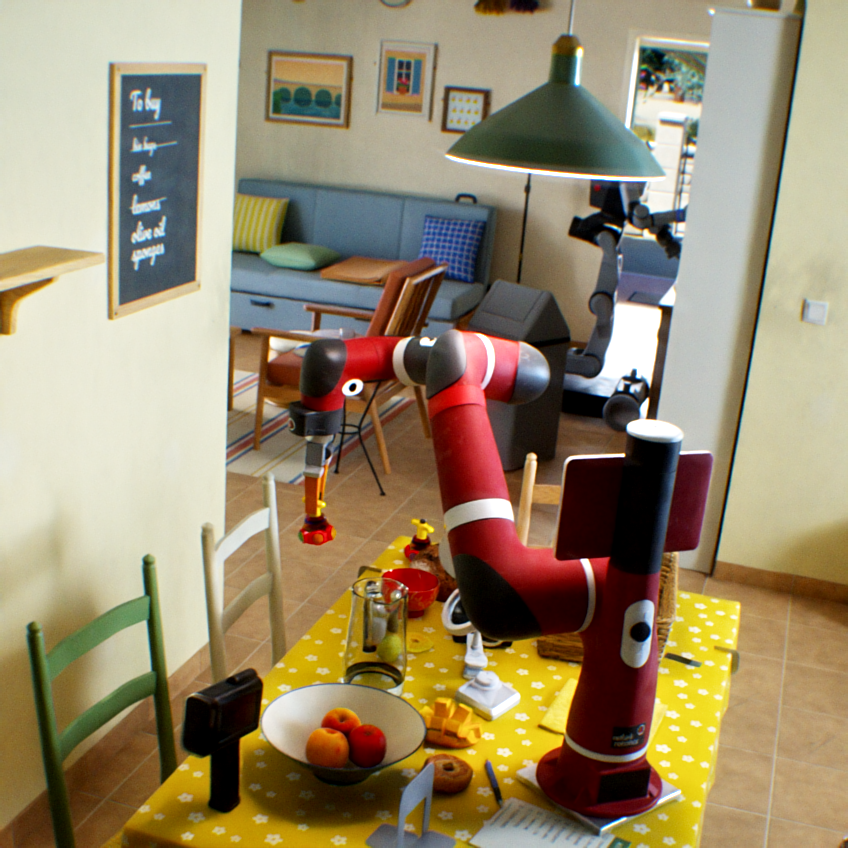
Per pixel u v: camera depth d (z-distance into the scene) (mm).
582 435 6450
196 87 3035
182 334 3264
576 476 1775
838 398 4412
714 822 3240
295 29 8062
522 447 5788
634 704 1883
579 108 1821
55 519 2829
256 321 7859
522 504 3101
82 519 2947
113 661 3233
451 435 1911
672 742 2162
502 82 7769
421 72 7897
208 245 3305
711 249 4419
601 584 1874
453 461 1898
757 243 4360
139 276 2961
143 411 3140
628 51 7450
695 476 1849
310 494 2416
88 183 2683
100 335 2865
